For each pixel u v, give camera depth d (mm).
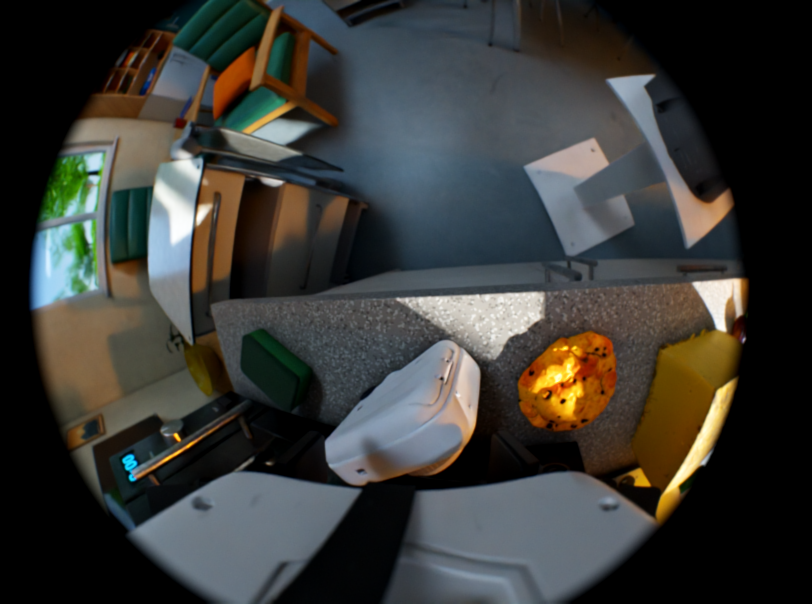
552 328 170
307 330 260
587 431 165
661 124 134
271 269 710
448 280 580
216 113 787
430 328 209
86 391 549
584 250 826
